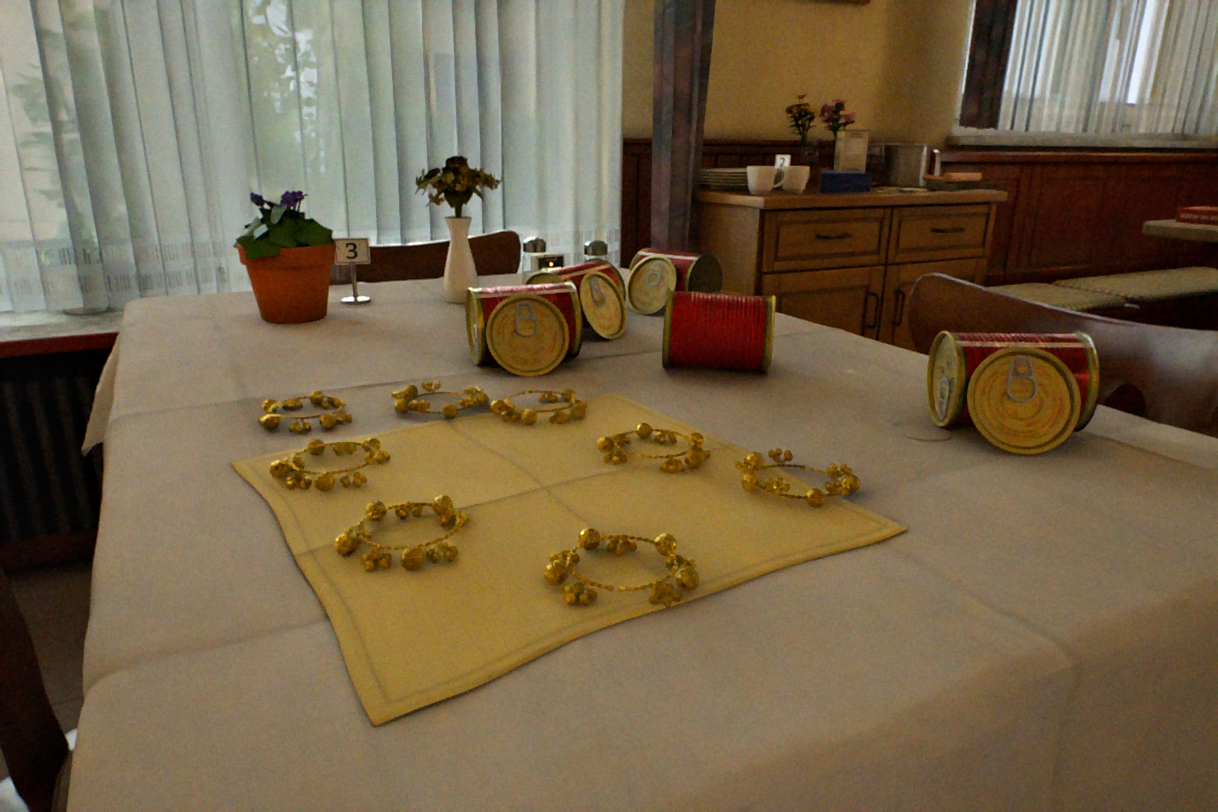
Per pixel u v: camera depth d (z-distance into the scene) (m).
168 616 0.444
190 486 0.608
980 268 2.568
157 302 1.259
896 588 0.483
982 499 0.605
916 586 0.486
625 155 2.425
